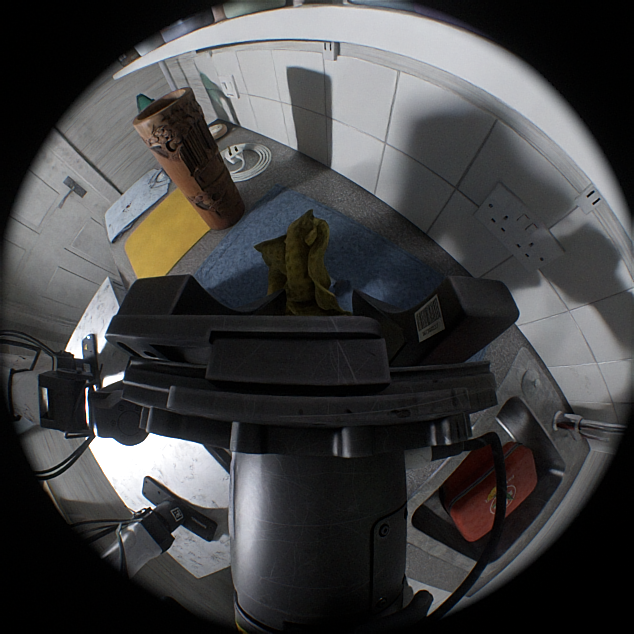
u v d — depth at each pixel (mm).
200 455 333
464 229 342
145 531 170
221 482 320
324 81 266
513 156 169
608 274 132
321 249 131
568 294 219
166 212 498
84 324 410
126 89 363
